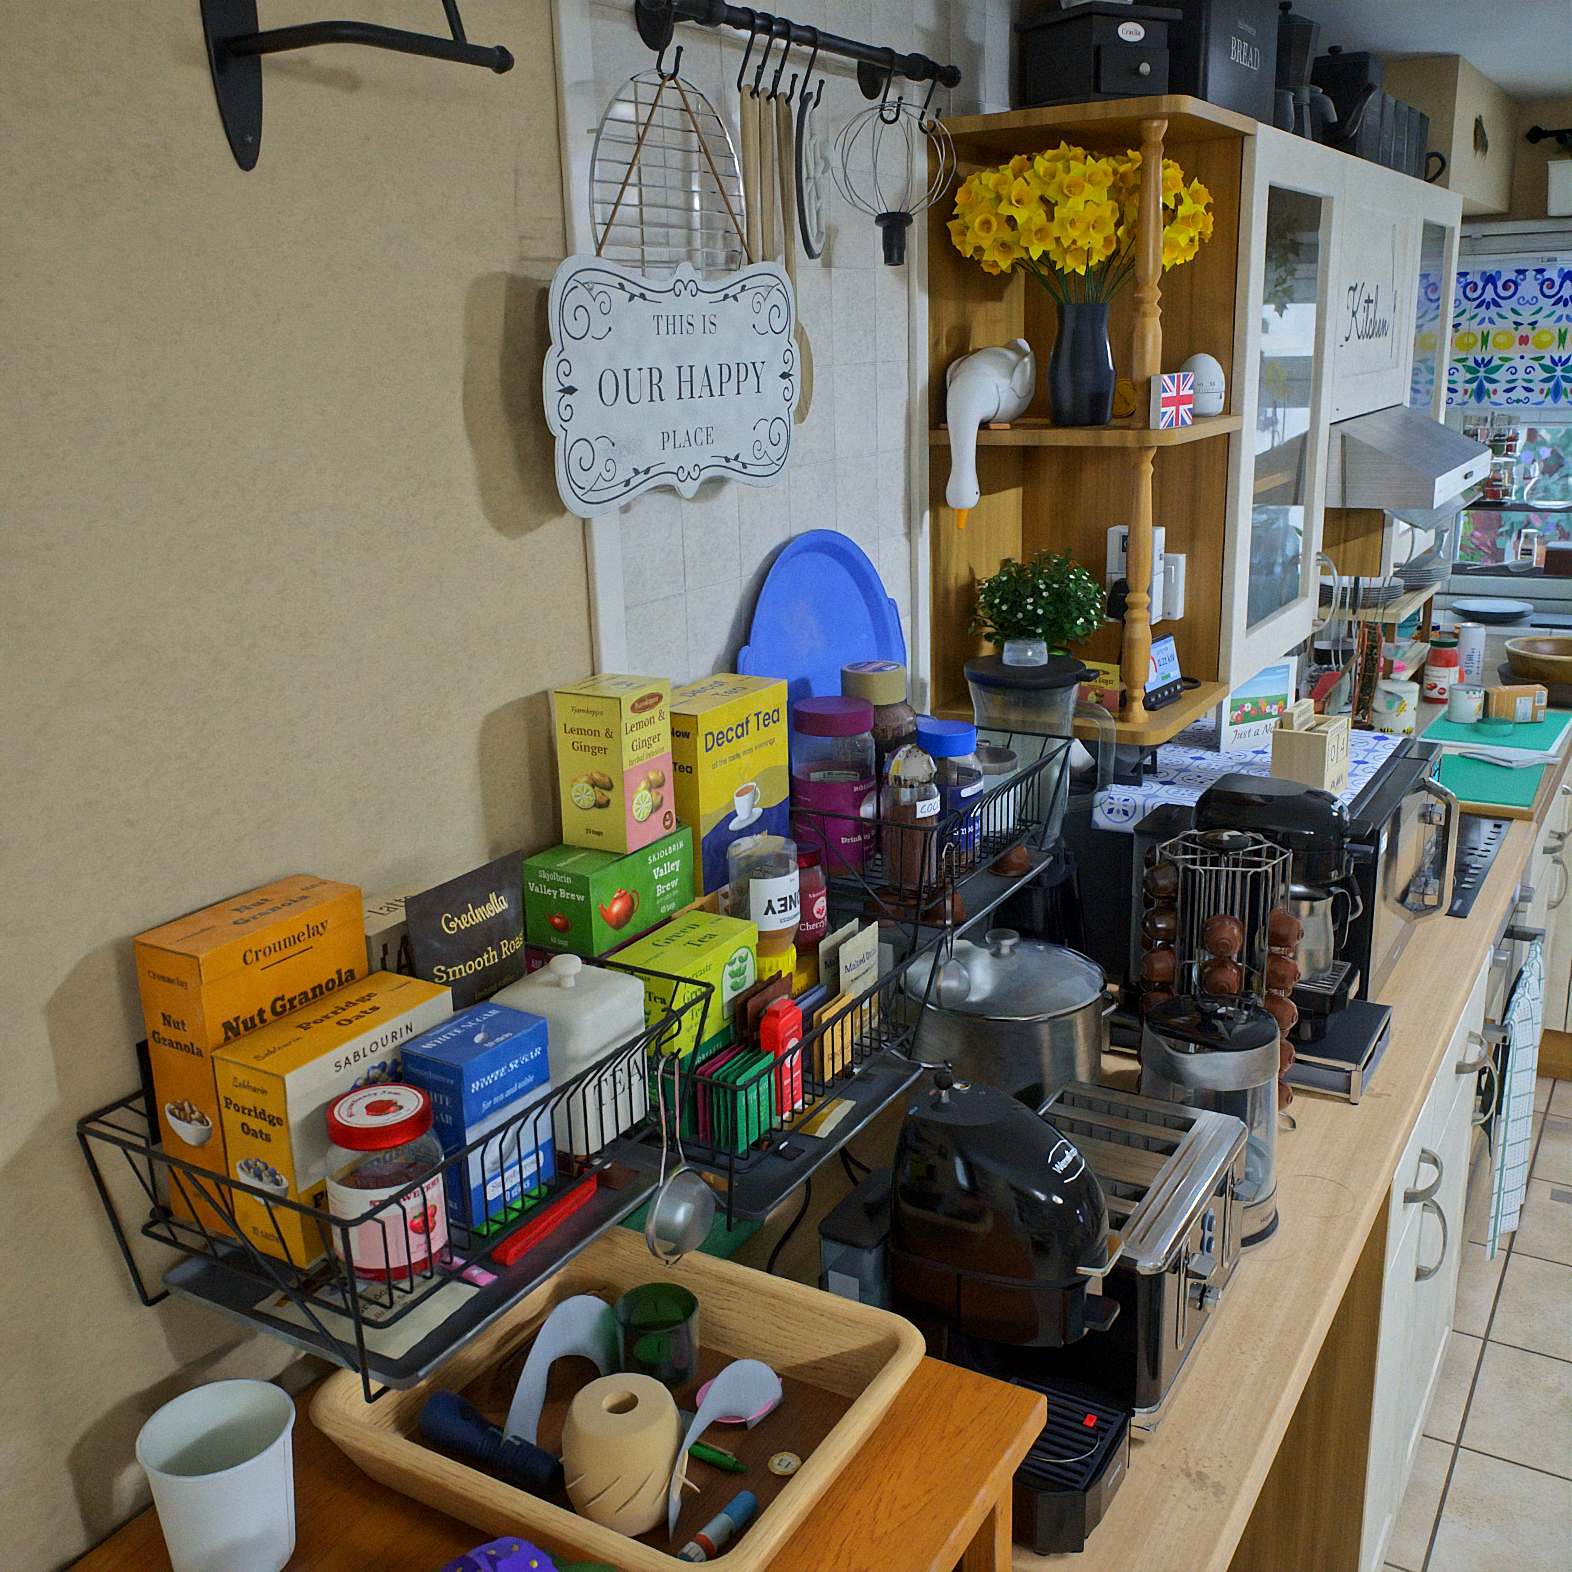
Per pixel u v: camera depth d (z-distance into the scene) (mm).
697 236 1476
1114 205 1831
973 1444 1123
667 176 1426
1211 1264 1366
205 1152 1025
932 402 1919
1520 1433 2689
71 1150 1015
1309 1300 1558
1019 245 1774
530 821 1377
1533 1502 2533
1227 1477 1323
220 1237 1130
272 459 1089
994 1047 1661
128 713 1013
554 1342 1142
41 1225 1002
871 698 1641
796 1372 1185
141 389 994
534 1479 1061
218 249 1031
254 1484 991
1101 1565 1234
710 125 1474
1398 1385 2169
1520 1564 2408
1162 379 1768
